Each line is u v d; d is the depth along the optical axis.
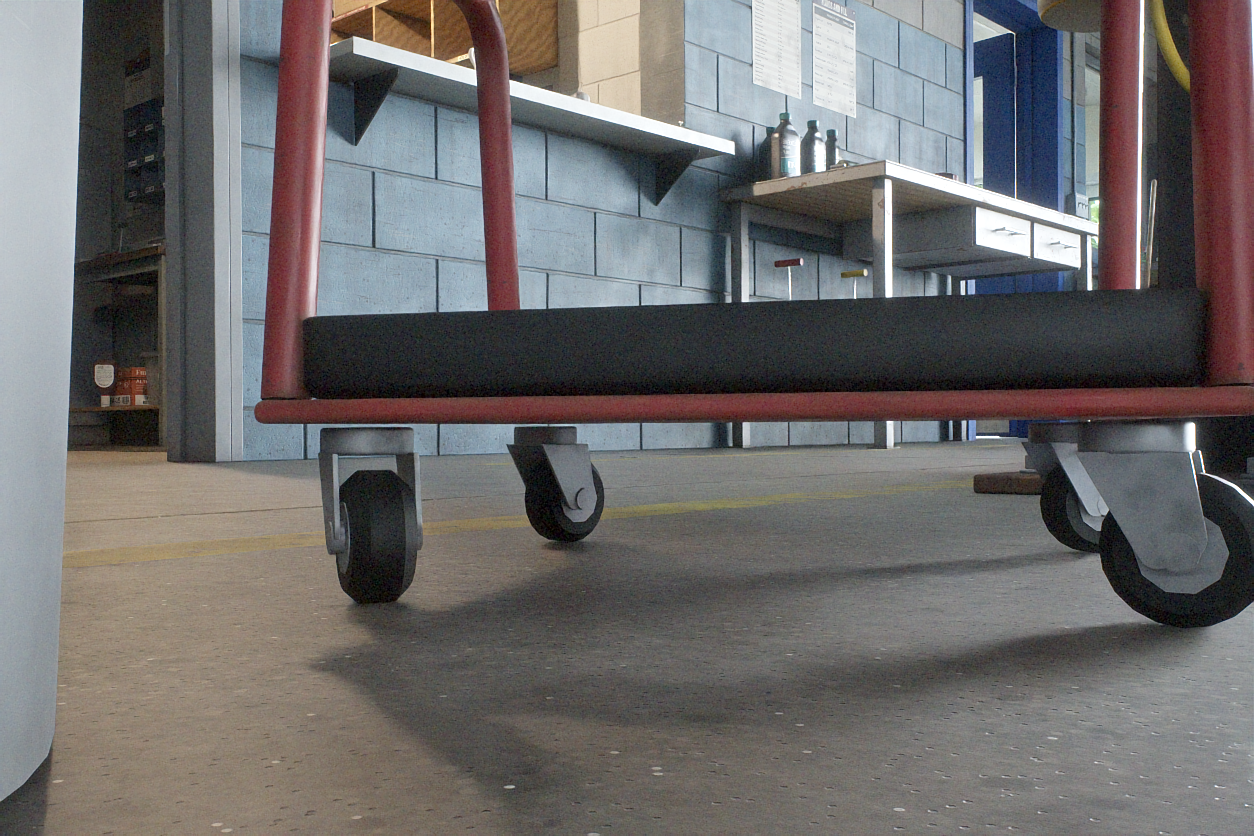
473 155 3.330
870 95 4.873
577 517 0.770
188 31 2.819
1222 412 0.413
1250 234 0.426
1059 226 4.723
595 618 0.466
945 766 0.262
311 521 0.967
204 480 1.770
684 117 4.009
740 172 4.230
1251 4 0.438
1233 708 0.314
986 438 6.274
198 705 0.325
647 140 3.687
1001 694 0.331
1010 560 0.655
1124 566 0.441
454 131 3.282
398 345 0.497
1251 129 0.431
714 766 0.262
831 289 4.651
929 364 0.445
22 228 0.237
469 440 3.310
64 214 0.266
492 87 0.760
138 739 0.290
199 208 2.788
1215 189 0.431
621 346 0.474
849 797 0.240
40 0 0.243
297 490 1.459
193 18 2.803
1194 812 0.231
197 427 2.796
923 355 0.446
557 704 0.322
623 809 0.233
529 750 0.276
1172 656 0.384
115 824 0.228
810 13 4.559
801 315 0.457
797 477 1.718
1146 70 7.156
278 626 0.453
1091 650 0.394
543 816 0.230
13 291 0.233
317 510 1.097
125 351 7.006
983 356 0.440
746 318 0.462
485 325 0.488
